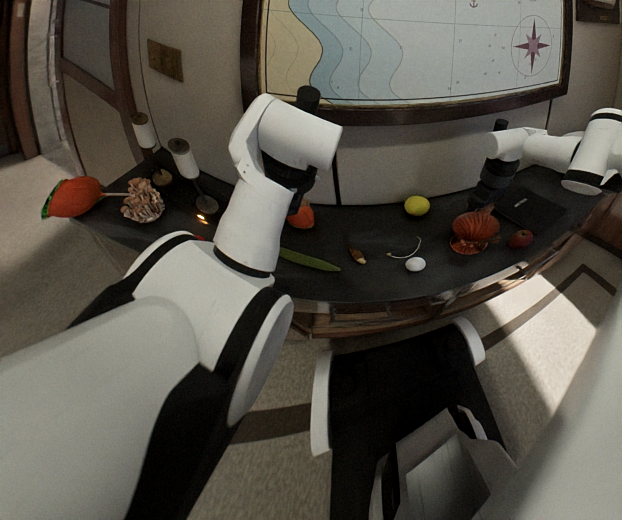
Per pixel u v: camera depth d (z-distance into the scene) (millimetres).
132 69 209
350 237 302
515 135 403
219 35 387
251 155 152
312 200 402
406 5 512
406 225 379
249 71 378
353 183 446
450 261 231
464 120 553
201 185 221
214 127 346
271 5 420
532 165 632
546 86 625
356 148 462
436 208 456
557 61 657
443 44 531
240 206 88
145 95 231
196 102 336
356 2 478
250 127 171
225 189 284
